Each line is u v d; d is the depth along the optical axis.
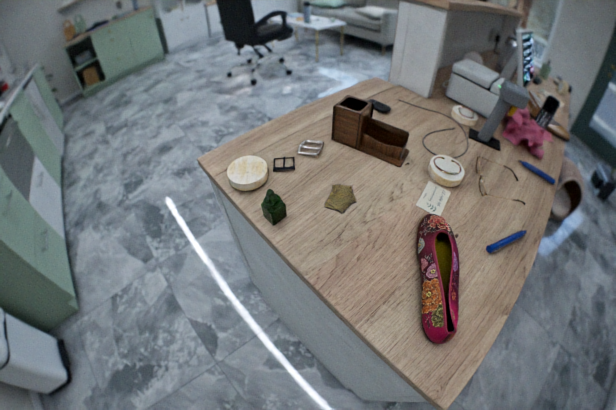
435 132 0.672
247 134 0.676
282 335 1.050
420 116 0.722
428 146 0.633
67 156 1.956
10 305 0.721
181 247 1.328
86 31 2.342
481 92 0.690
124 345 0.986
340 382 0.918
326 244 0.468
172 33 3.243
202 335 1.045
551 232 1.280
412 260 0.441
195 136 1.936
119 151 1.902
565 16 1.390
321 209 0.516
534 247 0.435
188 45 3.590
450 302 0.344
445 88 0.855
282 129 0.684
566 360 0.788
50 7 1.870
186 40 3.470
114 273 1.223
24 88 1.315
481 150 0.627
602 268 1.055
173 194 1.565
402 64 0.789
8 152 0.864
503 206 0.506
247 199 0.538
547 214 0.485
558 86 0.997
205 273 1.235
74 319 1.036
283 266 0.511
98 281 1.188
